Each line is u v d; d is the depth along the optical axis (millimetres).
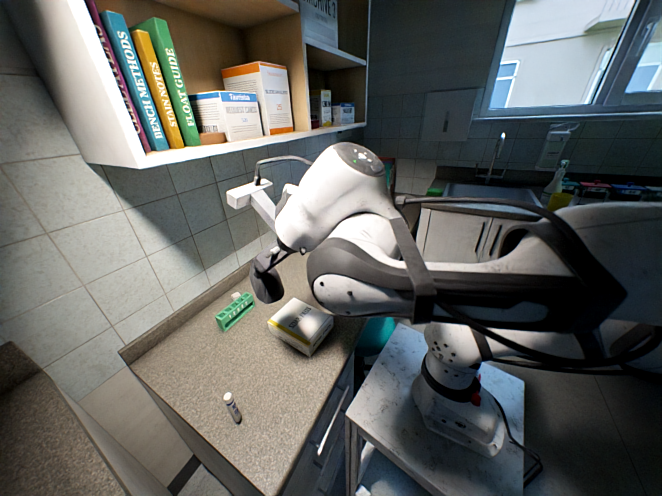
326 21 872
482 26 1377
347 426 662
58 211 531
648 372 299
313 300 919
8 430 441
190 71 706
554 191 1245
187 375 674
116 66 424
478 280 194
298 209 327
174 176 732
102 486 366
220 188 884
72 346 599
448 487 505
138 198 660
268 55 819
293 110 864
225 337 785
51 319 556
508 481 509
